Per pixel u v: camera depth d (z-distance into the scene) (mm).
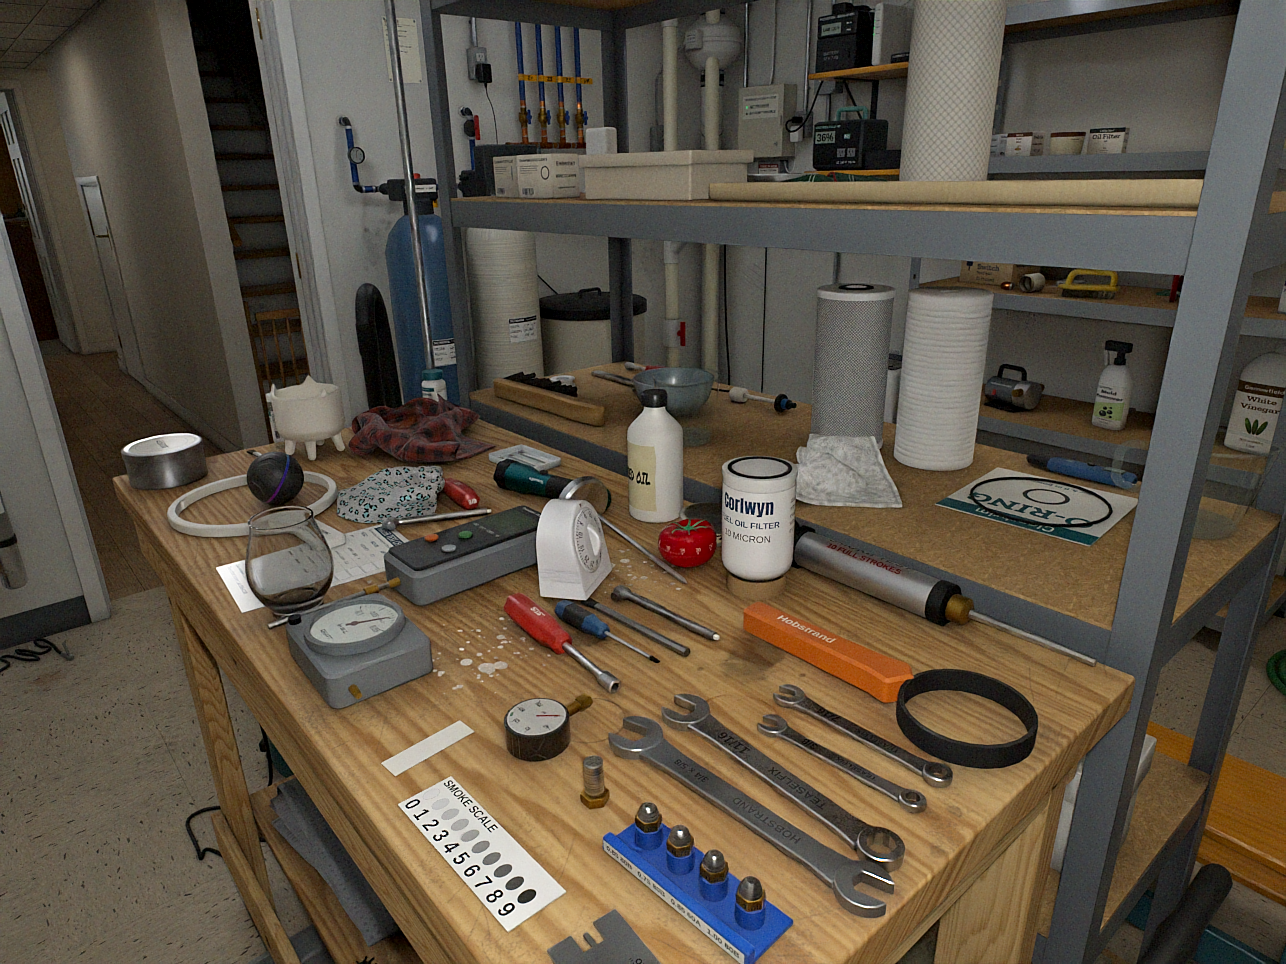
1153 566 746
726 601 898
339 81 2775
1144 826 1083
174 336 4642
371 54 2819
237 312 3880
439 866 564
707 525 973
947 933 912
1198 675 2275
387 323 1888
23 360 2401
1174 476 714
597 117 3462
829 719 695
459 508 1167
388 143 2932
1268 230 673
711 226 1057
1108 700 719
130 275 5180
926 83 1063
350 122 2831
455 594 929
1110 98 2609
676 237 1110
